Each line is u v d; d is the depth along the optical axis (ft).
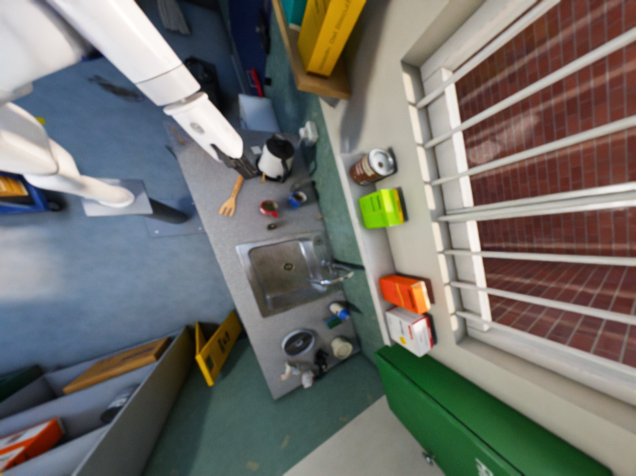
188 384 3.654
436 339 1.782
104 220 4.012
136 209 2.593
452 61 1.202
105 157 4.012
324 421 2.513
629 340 2.959
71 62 0.643
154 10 4.376
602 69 4.942
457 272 1.593
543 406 1.155
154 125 4.391
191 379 3.782
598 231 5.827
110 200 2.303
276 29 2.564
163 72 0.693
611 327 3.281
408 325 1.632
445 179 1.308
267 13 2.642
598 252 5.957
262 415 2.749
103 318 4.015
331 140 2.258
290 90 2.784
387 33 1.259
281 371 2.944
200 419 2.855
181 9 4.618
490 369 1.389
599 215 5.716
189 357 4.265
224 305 5.113
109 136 4.039
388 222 1.474
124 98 4.146
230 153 1.024
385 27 1.258
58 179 1.643
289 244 3.550
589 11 4.846
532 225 7.110
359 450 2.127
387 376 1.996
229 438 2.502
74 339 3.820
